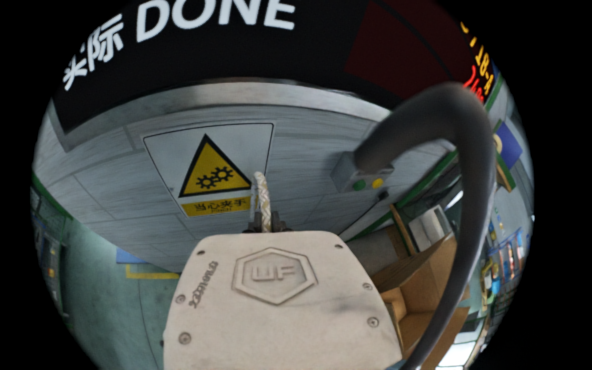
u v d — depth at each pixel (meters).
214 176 0.268
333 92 0.131
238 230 0.510
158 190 0.254
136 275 0.893
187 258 0.670
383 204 0.730
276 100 0.129
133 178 0.205
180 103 0.102
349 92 0.132
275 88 0.118
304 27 0.071
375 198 0.609
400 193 0.671
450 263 0.331
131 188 0.220
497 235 1.724
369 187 0.357
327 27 0.071
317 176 0.361
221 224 0.443
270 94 0.122
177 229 0.402
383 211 0.863
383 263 0.623
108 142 0.130
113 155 0.151
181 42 0.058
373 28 0.067
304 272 0.070
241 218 0.442
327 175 0.368
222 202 0.343
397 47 0.080
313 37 0.080
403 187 0.610
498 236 1.664
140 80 0.067
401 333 0.347
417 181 0.609
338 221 0.725
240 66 0.093
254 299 0.054
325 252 0.086
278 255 0.084
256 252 0.086
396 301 0.514
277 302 0.052
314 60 0.099
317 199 0.463
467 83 0.090
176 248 0.527
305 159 0.301
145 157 0.185
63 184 0.103
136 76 0.062
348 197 0.514
